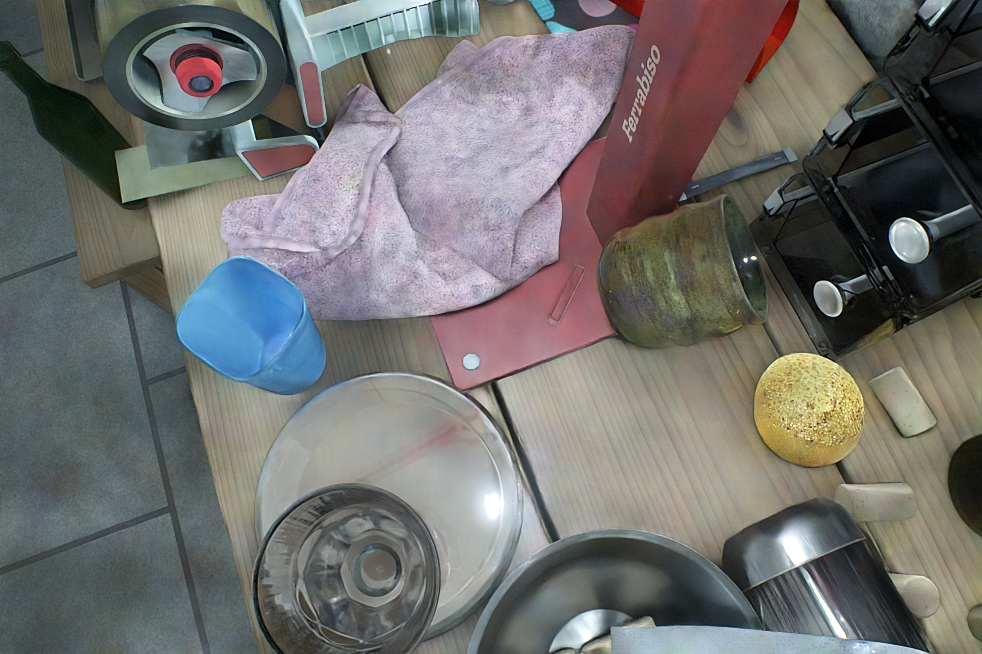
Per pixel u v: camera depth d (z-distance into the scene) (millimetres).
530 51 485
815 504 350
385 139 460
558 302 438
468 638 393
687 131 323
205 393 442
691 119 313
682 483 422
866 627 308
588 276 459
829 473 423
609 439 431
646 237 379
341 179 451
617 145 368
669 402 439
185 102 407
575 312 451
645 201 388
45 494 1194
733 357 448
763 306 398
